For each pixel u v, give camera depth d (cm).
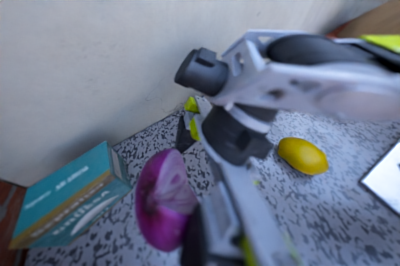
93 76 18.3
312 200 19.0
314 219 17.5
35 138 18.0
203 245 8.3
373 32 55.2
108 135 25.1
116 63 19.2
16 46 12.9
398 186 19.4
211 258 7.9
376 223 17.0
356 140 25.7
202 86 12.7
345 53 8.5
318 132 27.3
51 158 20.8
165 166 13.9
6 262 15.7
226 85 12.1
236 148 11.7
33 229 12.1
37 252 16.2
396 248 15.4
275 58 11.7
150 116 29.3
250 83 8.9
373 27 56.1
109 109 22.4
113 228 17.6
